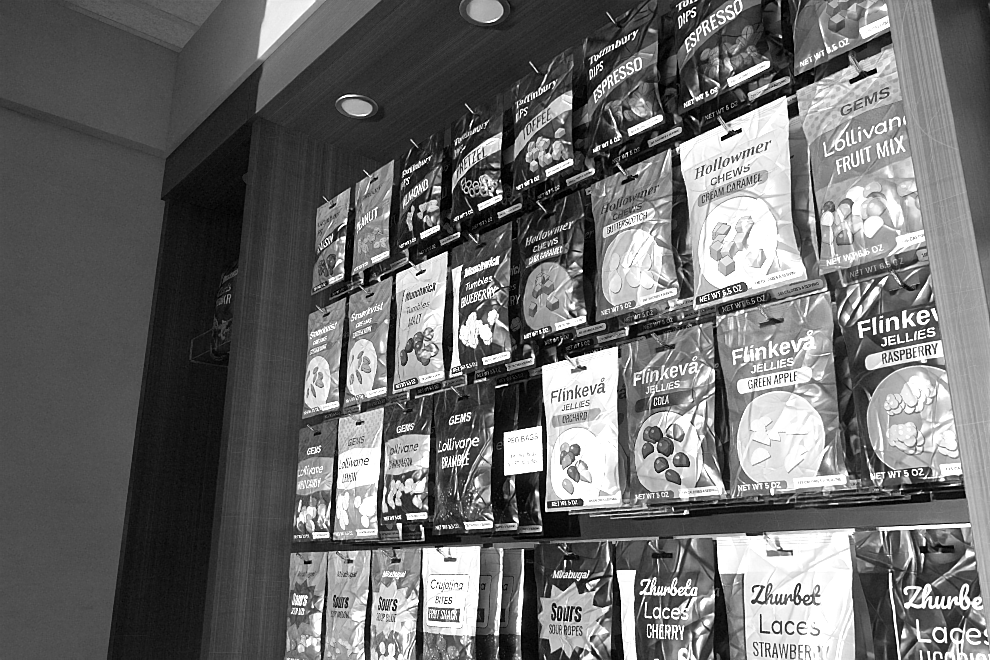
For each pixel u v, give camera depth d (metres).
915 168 0.616
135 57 2.024
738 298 0.922
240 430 1.486
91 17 1.971
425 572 1.187
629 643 0.885
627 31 1.085
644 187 1.005
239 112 1.717
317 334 1.563
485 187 1.242
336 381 1.482
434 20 1.368
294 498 1.527
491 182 1.237
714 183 0.915
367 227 1.480
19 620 1.640
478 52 1.452
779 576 0.776
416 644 1.213
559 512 1.256
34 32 1.872
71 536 1.736
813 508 0.953
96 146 1.952
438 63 1.483
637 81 1.035
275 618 1.453
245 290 1.553
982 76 0.684
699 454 0.862
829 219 0.802
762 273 0.849
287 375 1.573
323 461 1.453
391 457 1.289
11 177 1.811
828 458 0.757
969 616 0.642
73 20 1.939
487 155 1.255
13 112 1.843
